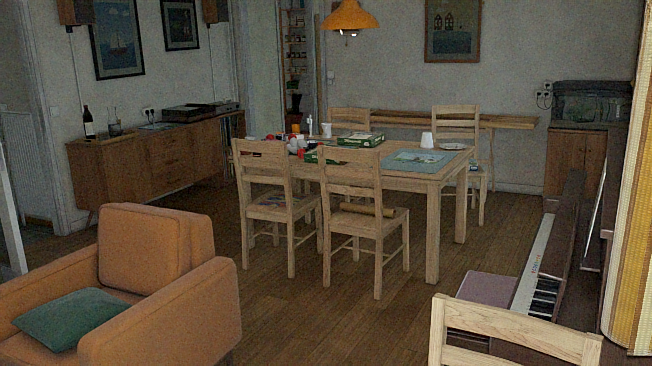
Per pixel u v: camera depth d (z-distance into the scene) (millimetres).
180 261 2430
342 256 3974
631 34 4495
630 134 1056
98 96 4729
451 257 3893
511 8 4865
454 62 5207
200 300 2341
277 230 4169
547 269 1540
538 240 2342
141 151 4659
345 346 2861
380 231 3235
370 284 3532
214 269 2452
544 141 5039
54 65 4326
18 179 4664
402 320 3091
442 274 3636
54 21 4287
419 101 5495
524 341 1320
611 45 4582
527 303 1827
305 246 4177
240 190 3670
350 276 3654
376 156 3061
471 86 5214
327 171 3285
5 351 2192
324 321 3109
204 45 5887
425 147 3958
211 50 5980
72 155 4475
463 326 1398
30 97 4255
